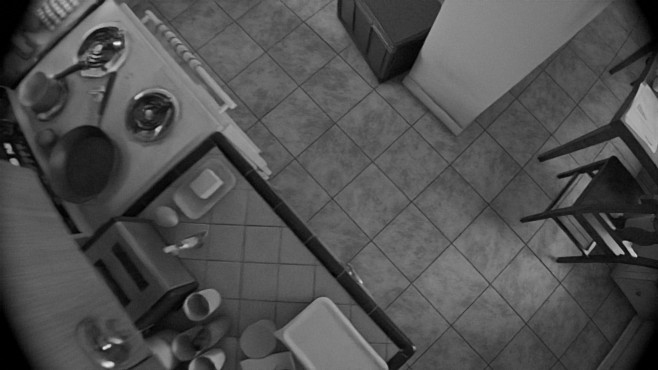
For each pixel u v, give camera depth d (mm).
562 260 1770
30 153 898
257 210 947
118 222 759
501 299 1786
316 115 1962
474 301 1785
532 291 1793
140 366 433
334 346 784
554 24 945
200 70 1127
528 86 2015
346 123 1955
